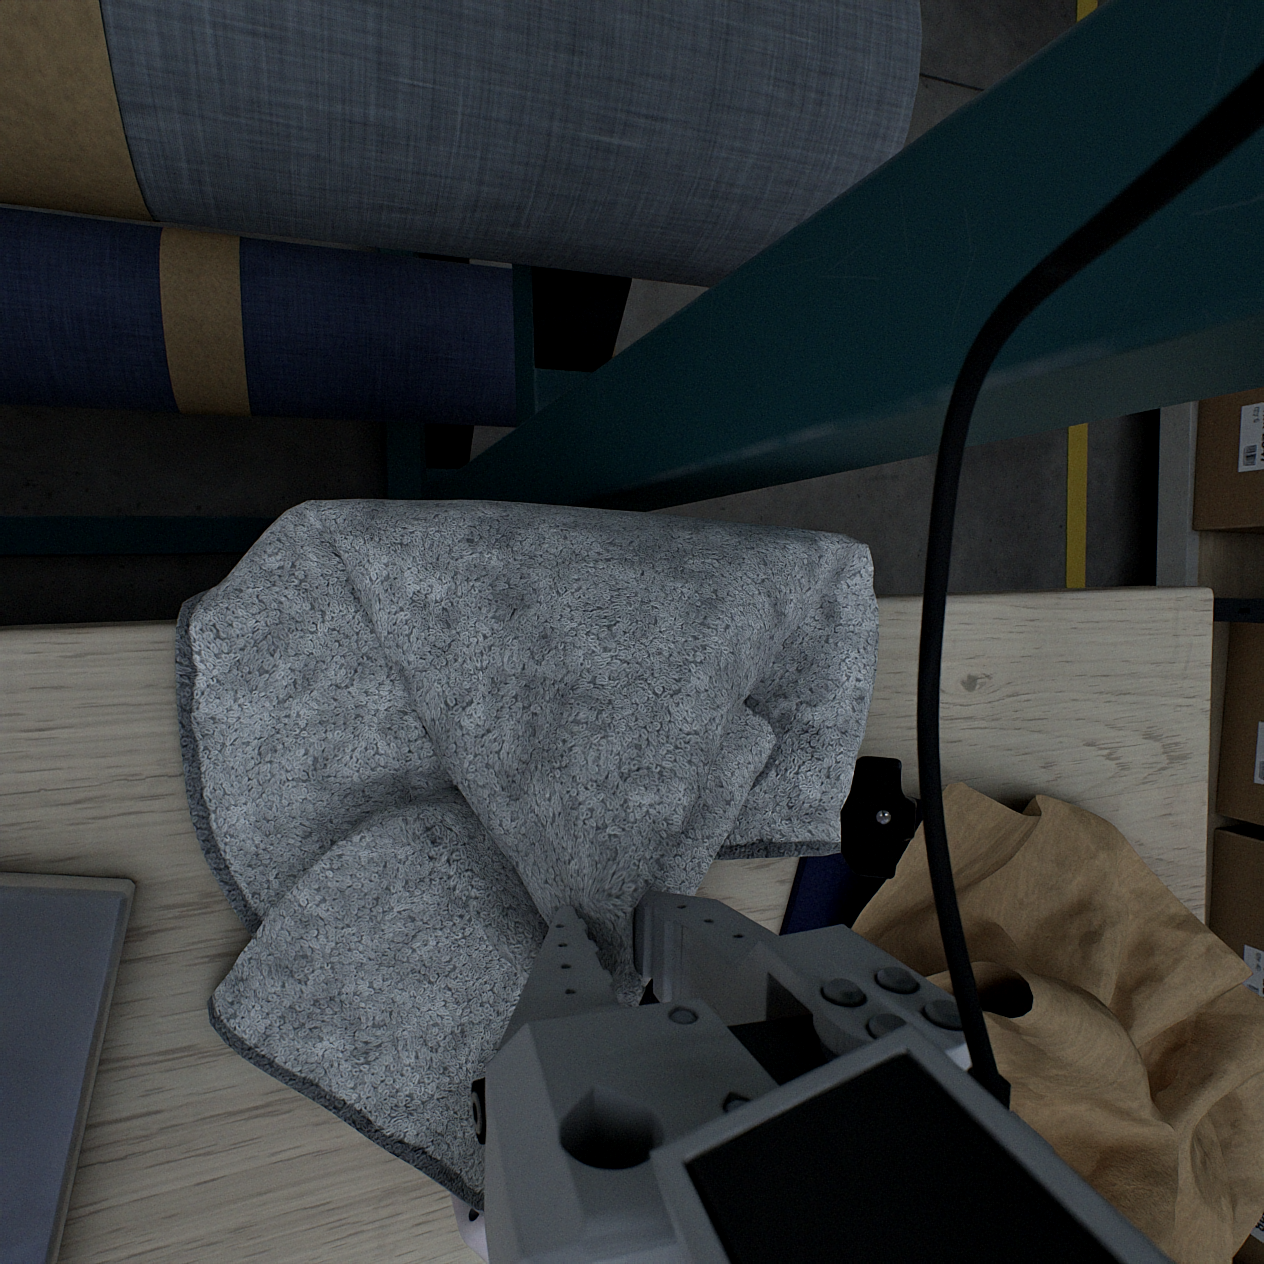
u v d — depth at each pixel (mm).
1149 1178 250
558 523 236
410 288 616
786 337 189
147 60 231
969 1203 65
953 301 141
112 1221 215
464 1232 192
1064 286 121
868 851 246
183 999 218
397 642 208
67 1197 204
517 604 214
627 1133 100
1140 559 1633
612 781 180
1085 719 337
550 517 240
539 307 392
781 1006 134
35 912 194
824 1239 65
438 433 734
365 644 221
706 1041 111
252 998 210
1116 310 113
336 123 255
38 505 948
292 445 1045
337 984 213
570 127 274
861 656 248
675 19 268
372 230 299
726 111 286
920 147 146
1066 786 336
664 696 190
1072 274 67
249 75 240
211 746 213
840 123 301
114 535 840
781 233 328
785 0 281
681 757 184
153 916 214
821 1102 78
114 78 232
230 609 215
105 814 209
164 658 212
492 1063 114
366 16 239
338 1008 214
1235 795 1482
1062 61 119
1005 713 321
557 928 166
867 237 161
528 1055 109
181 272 558
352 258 614
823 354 176
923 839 269
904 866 270
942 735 310
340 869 201
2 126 236
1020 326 128
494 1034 225
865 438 184
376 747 212
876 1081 79
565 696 194
